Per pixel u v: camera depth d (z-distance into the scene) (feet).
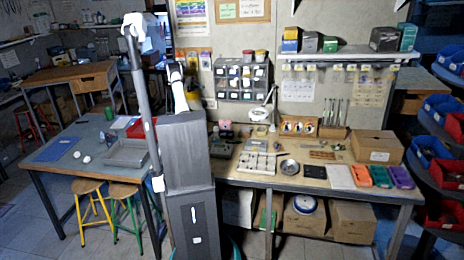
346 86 5.889
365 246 6.720
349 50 5.143
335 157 5.425
